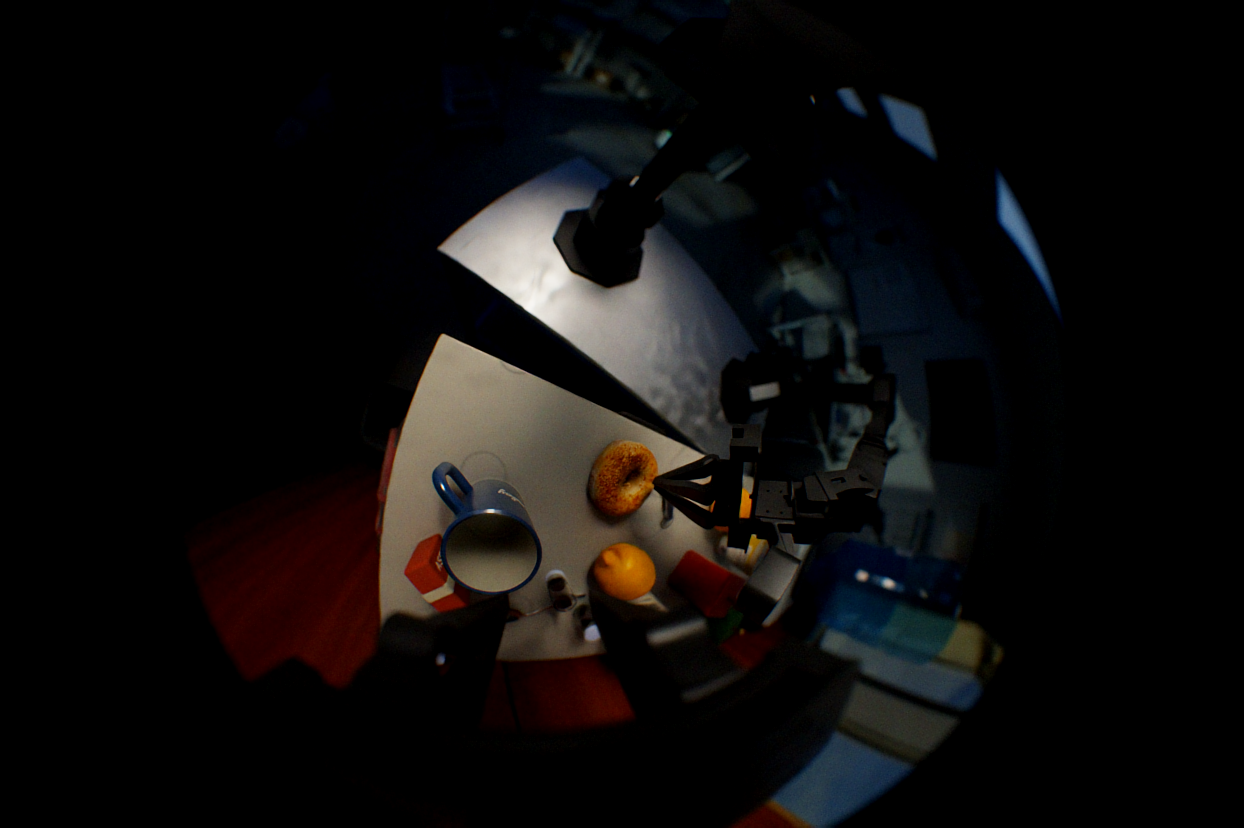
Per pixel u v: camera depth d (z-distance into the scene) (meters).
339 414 0.377
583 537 0.271
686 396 0.536
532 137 0.790
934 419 0.770
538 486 0.241
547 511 0.247
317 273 0.152
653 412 0.514
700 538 0.389
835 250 1.810
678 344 0.518
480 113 0.427
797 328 2.238
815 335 1.514
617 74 0.804
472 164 0.668
